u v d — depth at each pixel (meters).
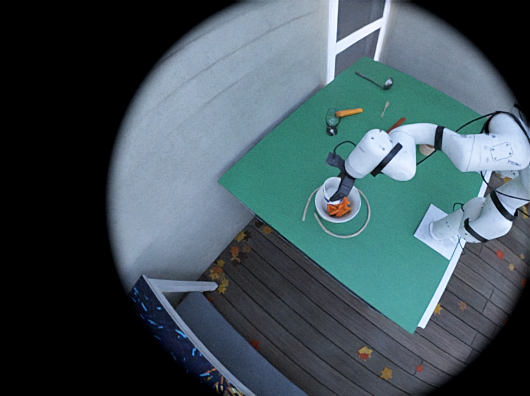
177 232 1.040
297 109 1.214
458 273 1.539
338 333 1.372
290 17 0.803
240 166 1.043
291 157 1.068
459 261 1.579
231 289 1.481
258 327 1.378
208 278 1.507
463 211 0.684
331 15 0.998
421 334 1.362
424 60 1.793
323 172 1.033
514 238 1.660
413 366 1.270
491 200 0.539
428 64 1.799
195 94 0.699
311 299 1.468
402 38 1.749
